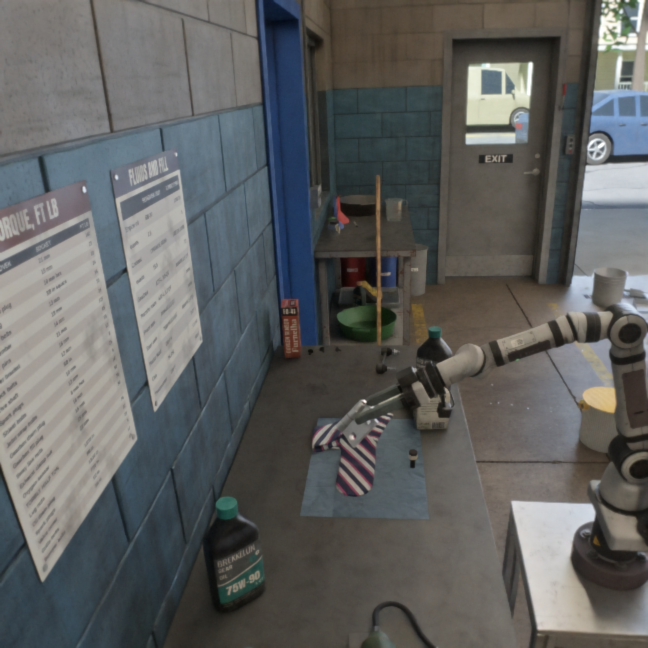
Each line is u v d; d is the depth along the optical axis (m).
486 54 4.685
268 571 1.171
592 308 4.667
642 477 1.114
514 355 1.062
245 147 1.692
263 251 1.953
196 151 1.243
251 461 1.521
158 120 1.027
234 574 1.051
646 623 1.105
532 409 3.306
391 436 1.600
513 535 1.459
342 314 3.944
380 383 1.882
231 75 1.529
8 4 0.597
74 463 0.737
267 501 1.372
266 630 1.040
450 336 4.281
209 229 1.340
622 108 11.461
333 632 1.030
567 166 4.829
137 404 0.938
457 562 1.171
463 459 1.490
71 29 0.727
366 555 1.201
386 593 1.107
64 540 0.708
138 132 0.951
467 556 1.184
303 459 1.520
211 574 1.046
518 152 4.971
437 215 5.095
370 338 3.710
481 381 3.636
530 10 4.386
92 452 0.784
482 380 3.647
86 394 0.770
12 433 0.610
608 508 1.158
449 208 5.219
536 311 4.657
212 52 1.353
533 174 5.028
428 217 5.113
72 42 0.731
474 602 1.076
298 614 1.070
